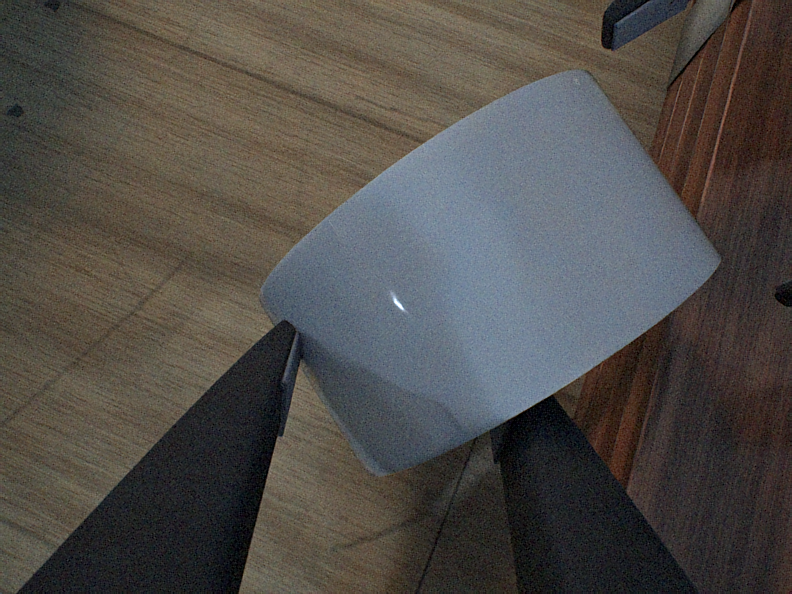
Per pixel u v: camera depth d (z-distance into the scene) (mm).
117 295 262
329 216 122
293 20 296
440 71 290
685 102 253
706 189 199
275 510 242
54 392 252
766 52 211
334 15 297
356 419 136
